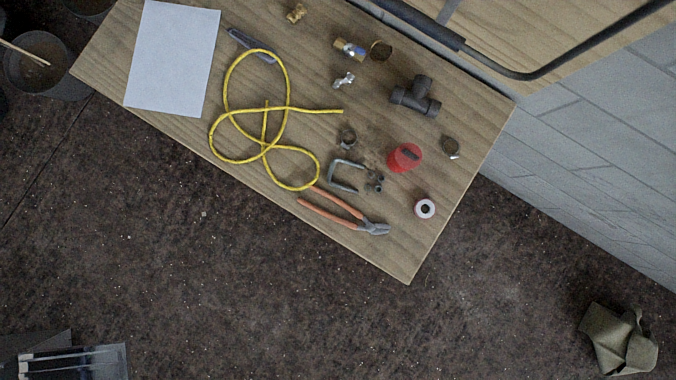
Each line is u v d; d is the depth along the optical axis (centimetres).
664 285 177.9
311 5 103.4
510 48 81.0
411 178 100.1
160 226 183.0
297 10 100.8
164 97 101.7
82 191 184.3
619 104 80.1
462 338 179.0
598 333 169.3
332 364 178.4
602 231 158.8
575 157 113.0
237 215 183.3
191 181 184.4
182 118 101.4
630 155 95.2
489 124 101.0
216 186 184.2
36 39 167.7
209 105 101.6
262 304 180.4
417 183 100.0
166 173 184.7
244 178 100.3
